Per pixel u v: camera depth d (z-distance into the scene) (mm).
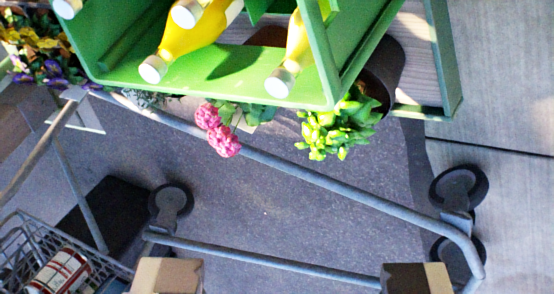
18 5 1539
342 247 2166
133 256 2362
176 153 2220
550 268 1849
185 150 2191
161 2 1293
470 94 1607
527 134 1610
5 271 2188
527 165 1667
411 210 1649
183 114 2084
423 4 1173
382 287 195
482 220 1843
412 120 1726
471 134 1678
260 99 1066
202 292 202
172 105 2079
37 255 1753
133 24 1260
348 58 1039
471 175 1708
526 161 1660
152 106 1410
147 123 2185
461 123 1670
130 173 2403
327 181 1693
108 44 1224
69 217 2344
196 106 2036
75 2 1077
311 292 2397
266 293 2523
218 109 1245
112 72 1207
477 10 1465
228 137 1253
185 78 1145
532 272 1887
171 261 195
